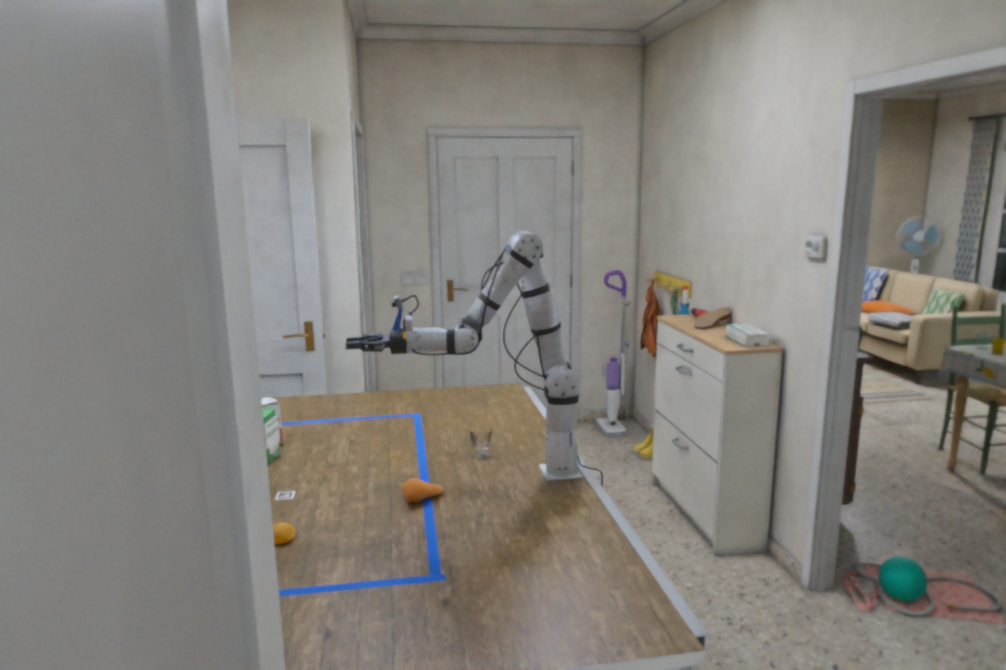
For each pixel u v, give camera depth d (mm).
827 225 2753
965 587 2972
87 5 385
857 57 2535
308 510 1913
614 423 4916
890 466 4262
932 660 2539
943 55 2142
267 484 751
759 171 3248
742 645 2630
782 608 2856
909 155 8009
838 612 2826
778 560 3204
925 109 7921
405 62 4418
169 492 485
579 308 4947
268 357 3367
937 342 5859
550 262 4852
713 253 3756
